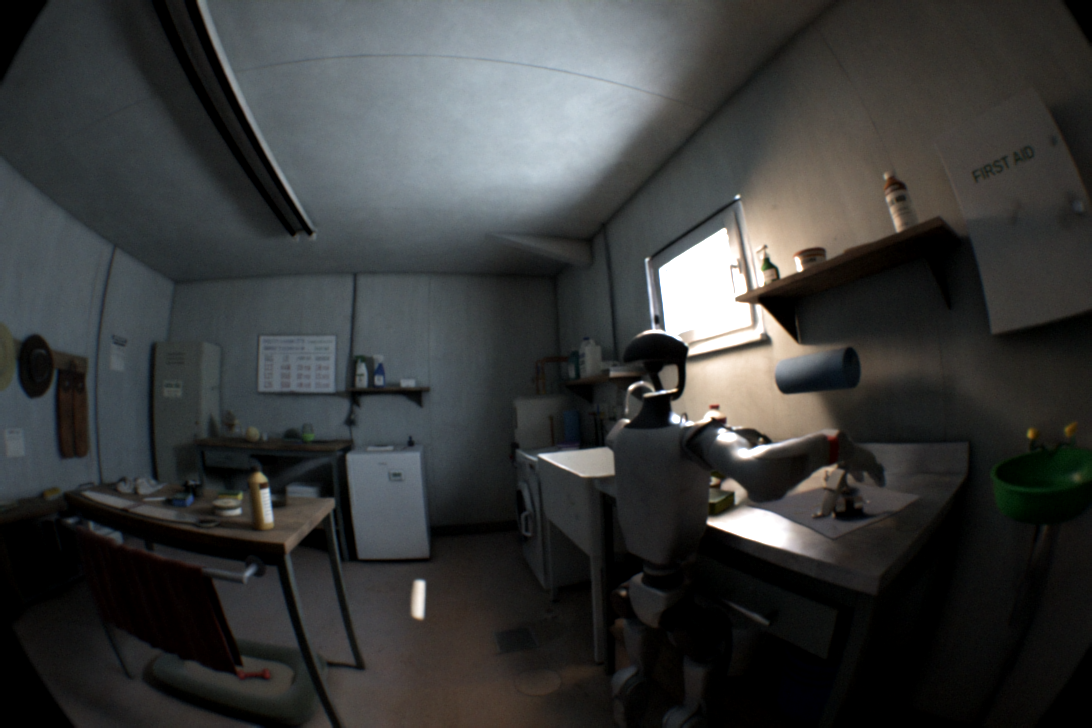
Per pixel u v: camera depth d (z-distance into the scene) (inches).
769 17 32.81
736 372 56.04
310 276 118.34
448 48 40.79
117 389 63.32
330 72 39.77
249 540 27.52
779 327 47.38
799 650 26.11
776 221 46.49
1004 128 10.66
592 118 59.05
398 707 35.09
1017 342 15.56
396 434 120.32
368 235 96.68
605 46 42.50
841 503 22.12
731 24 35.73
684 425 27.06
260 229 80.50
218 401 99.50
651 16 36.46
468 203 86.68
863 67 26.81
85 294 46.99
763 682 27.15
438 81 47.05
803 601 17.67
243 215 71.51
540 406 114.72
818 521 22.64
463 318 133.55
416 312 128.76
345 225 88.68
